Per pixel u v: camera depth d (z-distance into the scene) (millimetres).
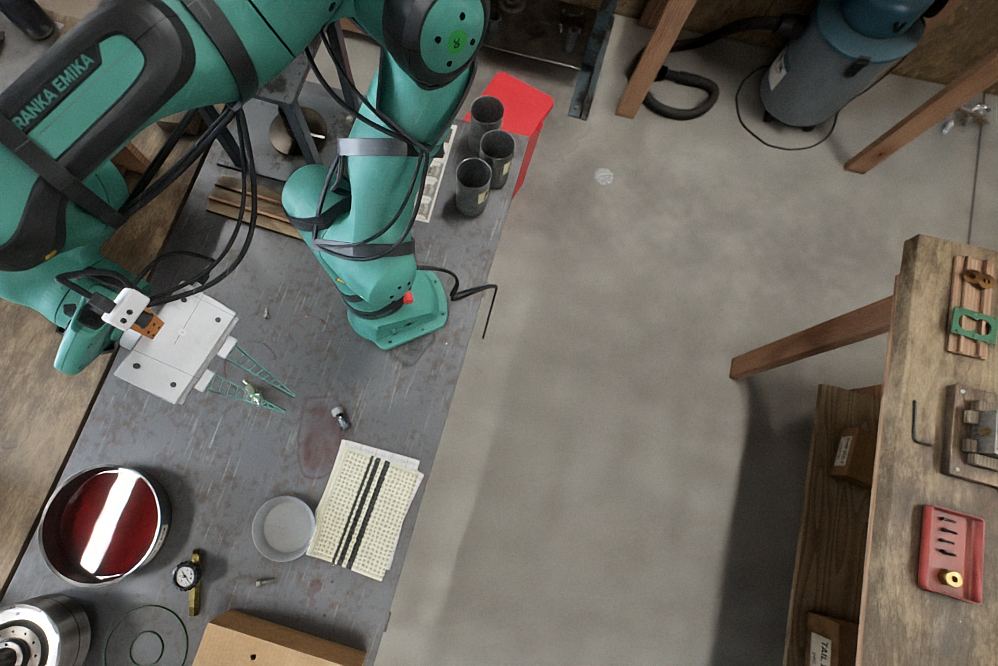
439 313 1021
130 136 360
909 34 1709
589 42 2028
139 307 400
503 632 1690
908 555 936
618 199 2049
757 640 1692
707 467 1817
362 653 880
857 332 1304
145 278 1042
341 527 927
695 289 1967
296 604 907
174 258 1052
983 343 1012
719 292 1965
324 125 1098
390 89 517
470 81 520
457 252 1060
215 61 363
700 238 2015
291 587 913
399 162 568
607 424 1848
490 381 1879
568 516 1775
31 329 1015
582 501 1787
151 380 492
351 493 940
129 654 884
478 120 1083
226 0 351
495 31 2068
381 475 948
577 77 2177
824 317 1946
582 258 1990
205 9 345
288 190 674
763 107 2151
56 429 972
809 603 1516
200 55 353
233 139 1023
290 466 961
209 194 1085
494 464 1813
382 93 525
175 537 930
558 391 1873
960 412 977
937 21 1927
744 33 2179
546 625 1696
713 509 1784
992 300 1047
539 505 1783
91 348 445
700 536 1764
